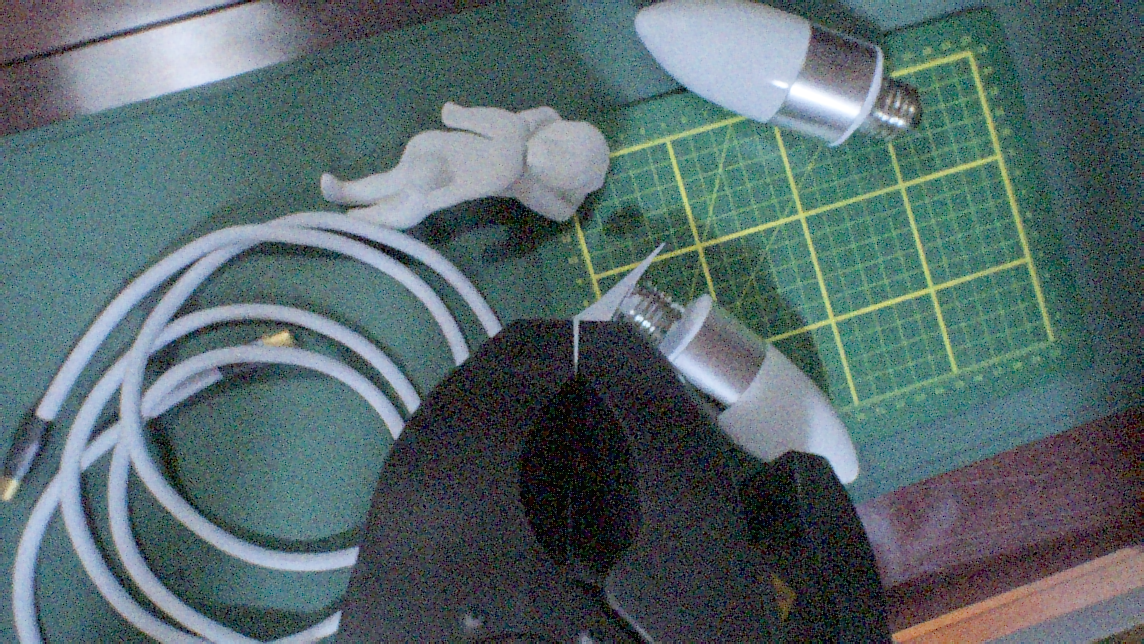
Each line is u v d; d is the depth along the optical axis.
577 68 0.322
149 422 0.306
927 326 0.334
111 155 0.305
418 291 0.310
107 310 0.299
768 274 0.327
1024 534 0.342
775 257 0.327
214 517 0.308
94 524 0.304
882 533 0.335
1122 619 0.342
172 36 0.308
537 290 0.321
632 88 0.325
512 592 0.107
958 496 0.339
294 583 0.311
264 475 0.310
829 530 0.239
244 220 0.309
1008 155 0.337
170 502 0.297
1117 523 0.346
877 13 0.335
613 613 0.106
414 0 0.317
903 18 0.336
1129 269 0.346
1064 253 0.340
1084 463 0.344
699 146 0.324
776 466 0.270
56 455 0.302
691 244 0.324
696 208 0.324
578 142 0.280
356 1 0.315
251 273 0.310
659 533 0.115
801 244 0.328
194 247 0.299
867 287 0.331
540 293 0.321
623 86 0.324
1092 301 0.344
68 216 0.303
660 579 0.109
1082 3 0.344
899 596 0.336
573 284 0.319
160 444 0.306
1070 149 0.343
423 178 0.286
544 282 0.321
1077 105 0.344
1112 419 0.346
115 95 0.306
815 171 0.329
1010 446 0.340
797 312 0.328
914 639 1.132
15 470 0.292
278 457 0.310
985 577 0.340
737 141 0.326
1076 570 1.156
